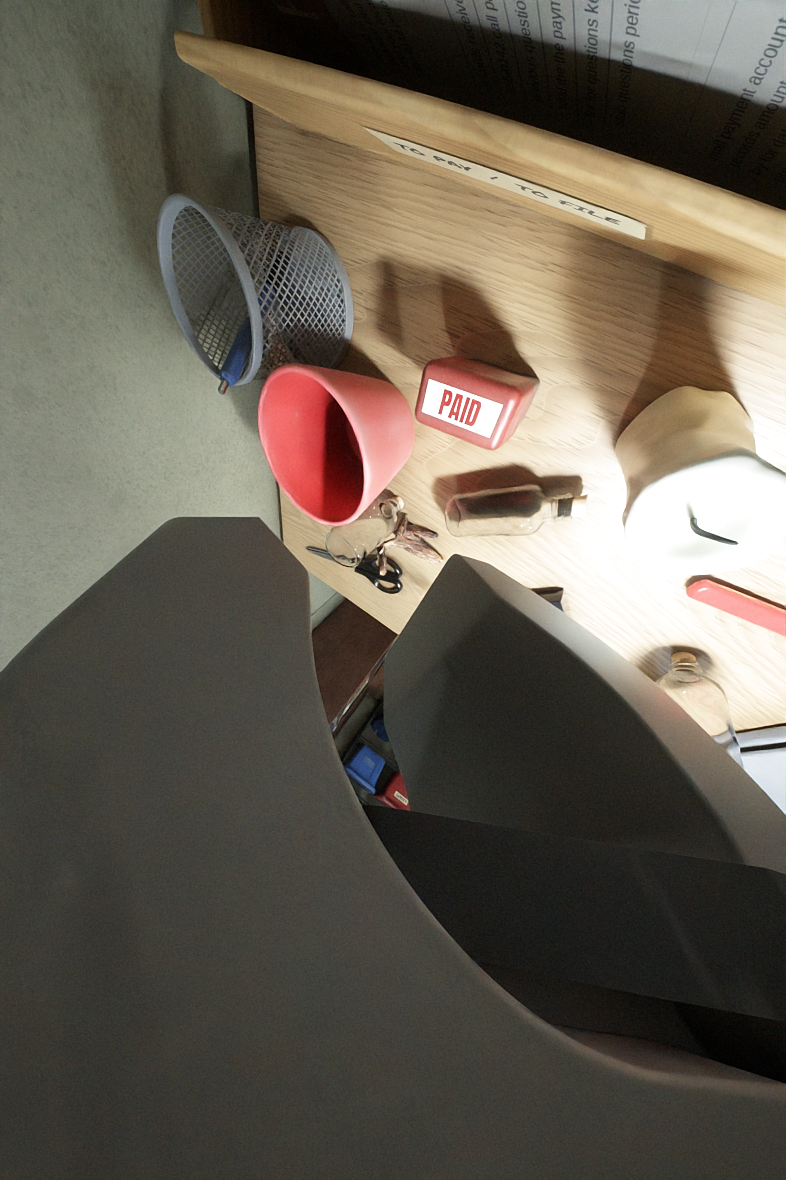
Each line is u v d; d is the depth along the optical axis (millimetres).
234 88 128
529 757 55
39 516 218
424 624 90
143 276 190
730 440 104
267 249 156
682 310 134
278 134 171
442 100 88
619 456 168
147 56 142
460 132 90
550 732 51
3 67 116
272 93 115
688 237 90
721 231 77
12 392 173
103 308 184
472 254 161
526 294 159
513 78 101
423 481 268
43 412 189
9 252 145
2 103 121
